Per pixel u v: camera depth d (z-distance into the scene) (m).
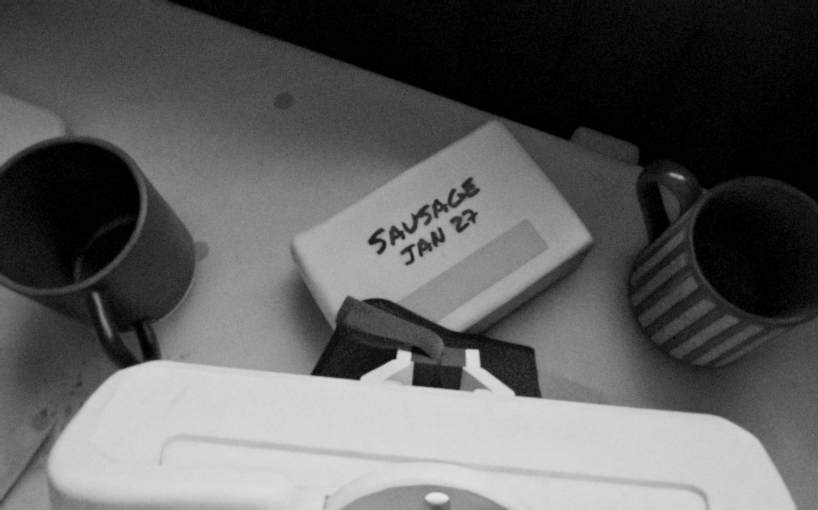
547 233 0.368
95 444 0.162
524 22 0.542
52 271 0.376
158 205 0.339
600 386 0.387
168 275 0.359
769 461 0.193
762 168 0.591
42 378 0.387
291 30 0.685
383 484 0.152
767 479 0.184
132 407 0.186
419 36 0.613
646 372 0.390
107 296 0.326
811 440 0.378
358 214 0.370
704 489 0.178
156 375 0.204
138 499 0.146
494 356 0.382
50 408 0.381
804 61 0.467
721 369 0.391
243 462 0.175
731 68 0.500
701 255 0.403
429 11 0.576
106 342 0.306
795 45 0.458
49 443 0.375
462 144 0.386
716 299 0.313
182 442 0.180
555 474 0.180
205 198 0.425
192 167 0.432
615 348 0.395
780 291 0.373
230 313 0.401
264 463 0.176
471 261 0.361
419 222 0.369
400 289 0.356
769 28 0.454
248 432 0.183
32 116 0.426
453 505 0.153
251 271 0.409
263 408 0.194
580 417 0.205
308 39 0.688
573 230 0.368
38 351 0.392
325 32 0.665
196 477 0.150
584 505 0.171
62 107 0.447
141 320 0.368
